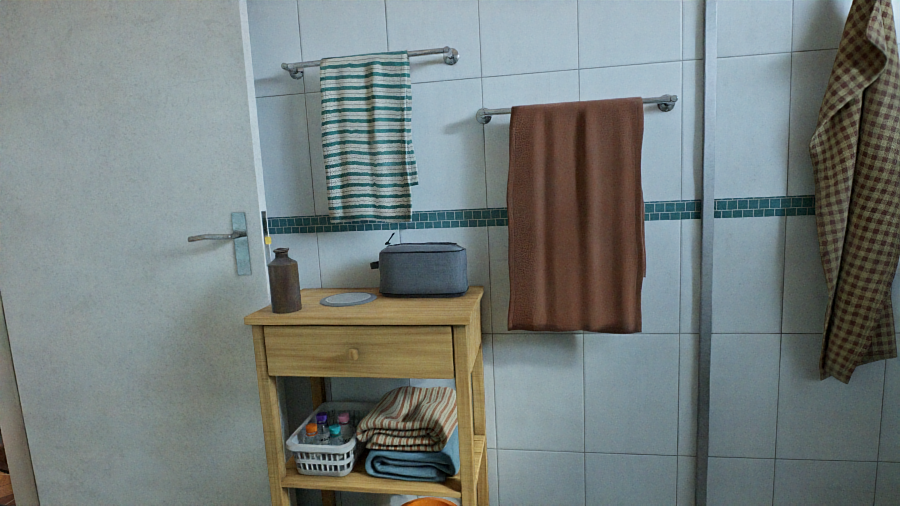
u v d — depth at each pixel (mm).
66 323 1437
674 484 1351
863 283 1108
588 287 1233
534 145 1199
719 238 1242
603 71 1232
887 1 1039
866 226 1091
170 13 1248
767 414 1283
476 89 1290
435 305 1165
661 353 1307
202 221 1316
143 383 1421
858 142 1120
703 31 1179
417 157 1341
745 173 1211
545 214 1232
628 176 1181
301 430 1291
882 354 1155
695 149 1222
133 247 1362
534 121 1194
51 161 1368
